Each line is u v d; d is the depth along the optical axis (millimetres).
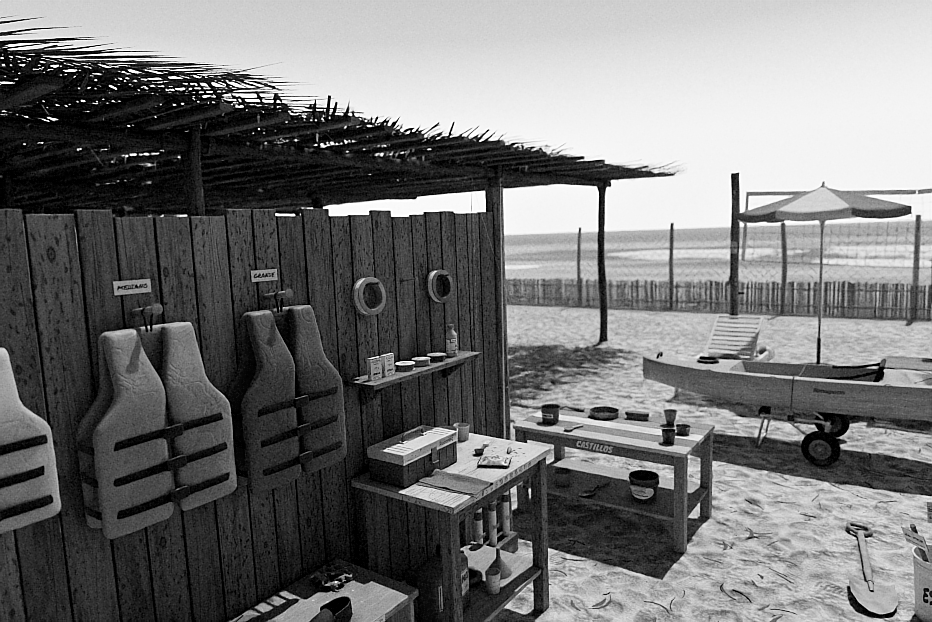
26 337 1664
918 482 4332
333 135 4792
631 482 3758
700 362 5435
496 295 3526
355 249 2626
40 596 1713
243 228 2190
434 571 2563
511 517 3710
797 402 4779
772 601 3029
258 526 2289
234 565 2211
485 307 3434
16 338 1645
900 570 3251
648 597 3106
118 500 1732
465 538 3239
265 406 2113
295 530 2427
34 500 1565
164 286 1966
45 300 1698
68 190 7067
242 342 2155
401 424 2909
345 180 8312
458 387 3258
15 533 1664
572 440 3854
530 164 7189
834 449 4608
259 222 2241
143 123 4024
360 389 2685
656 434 3767
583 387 7355
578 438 3795
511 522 3708
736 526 3807
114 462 1718
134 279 1891
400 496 2492
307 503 2472
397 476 2544
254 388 2082
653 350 9433
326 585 2355
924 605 2798
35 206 6835
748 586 3170
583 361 8812
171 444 1880
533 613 3012
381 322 2774
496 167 7330
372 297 2719
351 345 2632
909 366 6470
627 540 3693
